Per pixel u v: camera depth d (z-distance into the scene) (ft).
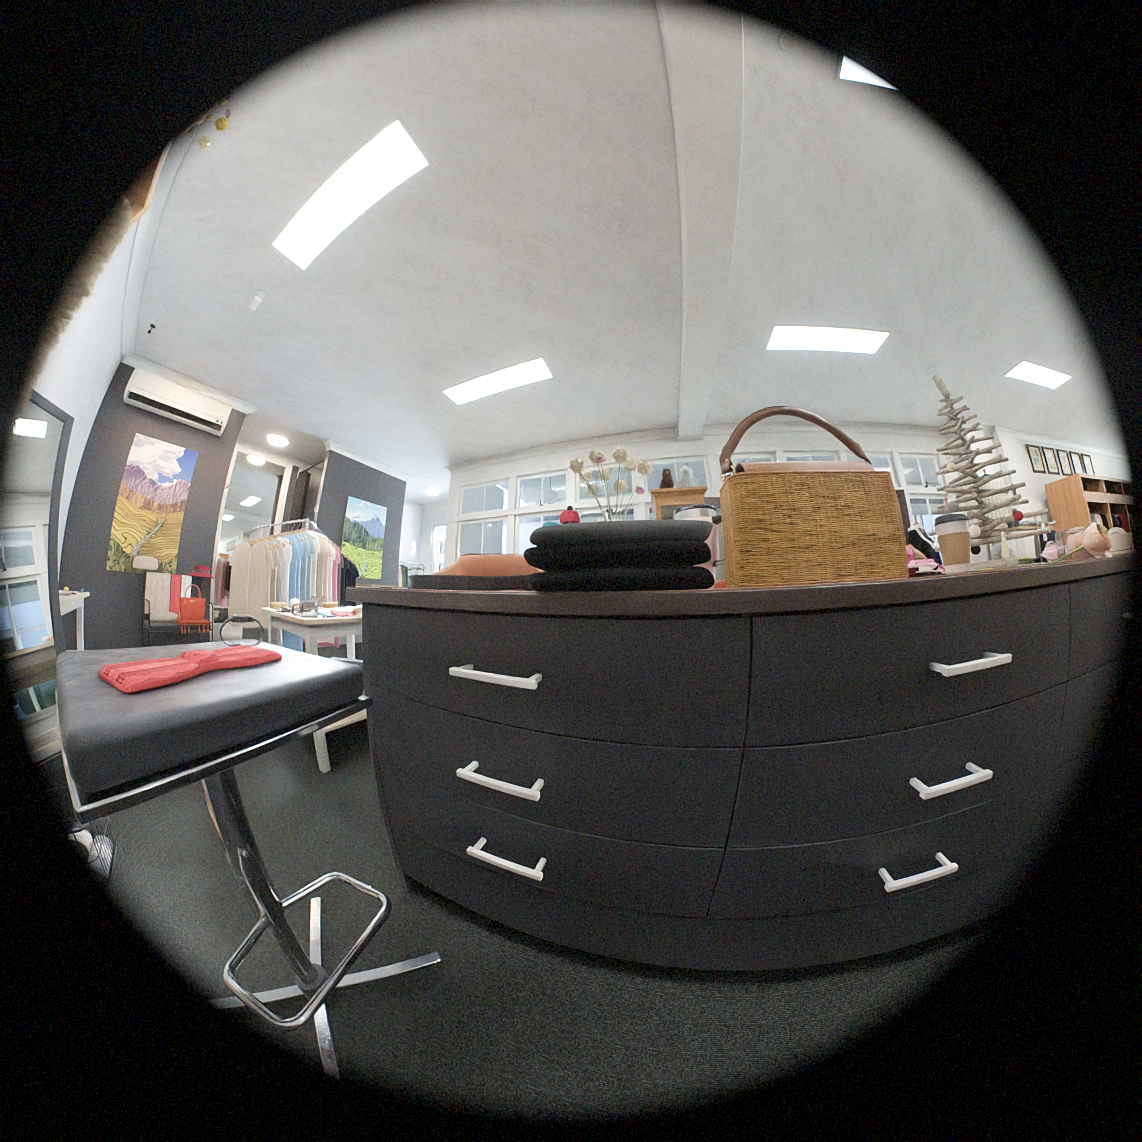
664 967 0.918
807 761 0.892
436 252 4.040
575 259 4.506
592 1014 0.621
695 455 11.335
